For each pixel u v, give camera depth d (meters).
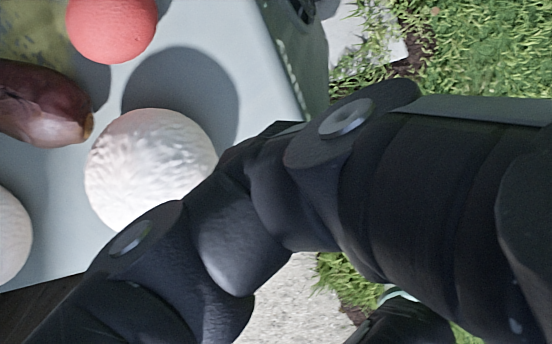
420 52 1.083
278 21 0.490
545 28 1.001
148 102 0.423
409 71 1.106
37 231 0.498
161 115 0.372
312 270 1.329
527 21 1.030
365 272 0.055
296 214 0.056
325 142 0.051
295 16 0.571
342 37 1.085
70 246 0.500
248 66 0.400
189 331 0.057
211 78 0.408
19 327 1.014
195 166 0.363
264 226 0.062
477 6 1.002
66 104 0.380
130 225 0.069
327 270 1.305
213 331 0.060
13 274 0.448
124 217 0.358
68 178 0.465
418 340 0.076
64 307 0.054
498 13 1.032
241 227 0.061
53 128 0.378
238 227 0.061
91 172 0.364
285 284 1.399
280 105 0.411
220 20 0.387
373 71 1.096
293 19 0.574
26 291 1.132
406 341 0.076
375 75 1.099
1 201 0.431
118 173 0.349
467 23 1.012
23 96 0.372
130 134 0.355
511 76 1.083
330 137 0.051
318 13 1.068
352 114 0.053
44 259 0.513
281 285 1.402
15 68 0.383
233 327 0.061
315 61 0.684
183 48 0.399
